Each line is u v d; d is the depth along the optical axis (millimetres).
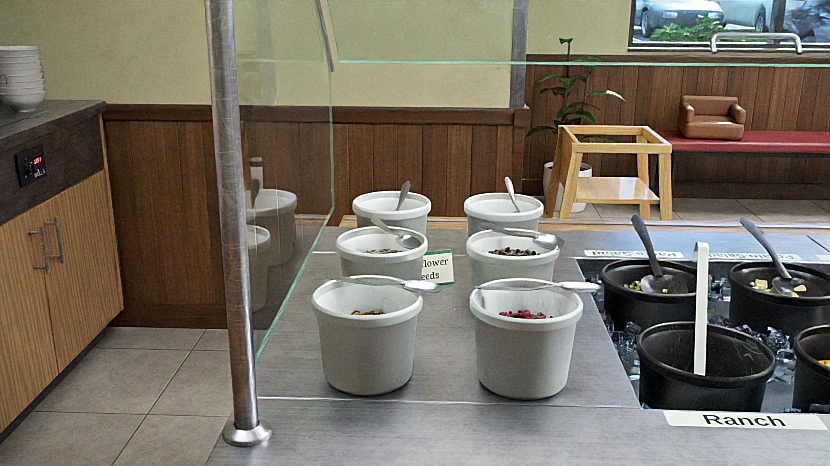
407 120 2845
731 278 1248
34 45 2838
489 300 972
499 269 1077
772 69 4769
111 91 2876
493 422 868
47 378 2490
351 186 2937
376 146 2887
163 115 2880
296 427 857
